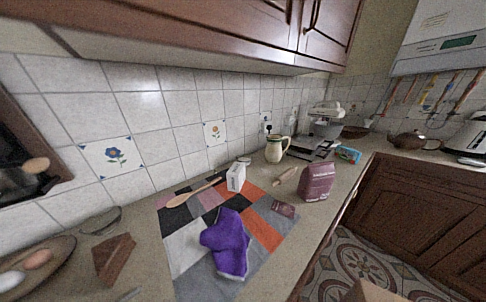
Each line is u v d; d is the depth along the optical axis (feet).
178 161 2.057
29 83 1.042
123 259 1.118
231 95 2.278
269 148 2.481
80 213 1.505
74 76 1.168
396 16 3.208
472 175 2.079
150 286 0.991
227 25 0.850
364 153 2.831
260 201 1.716
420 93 3.271
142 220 1.550
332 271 3.238
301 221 1.419
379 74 3.692
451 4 2.199
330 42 1.834
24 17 0.442
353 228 4.053
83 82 1.211
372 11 3.462
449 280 2.676
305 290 2.955
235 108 2.426
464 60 2.251
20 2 0.428
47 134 1.178
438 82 3.040
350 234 4.042
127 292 0.967
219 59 1.455
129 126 1.529
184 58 1.344
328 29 1.644
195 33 0.764
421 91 3.251
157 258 1.165
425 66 2.553
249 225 1.407
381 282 3.005
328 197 1.718
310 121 3.567
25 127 1.065
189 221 1.497
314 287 2.993
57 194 1.343
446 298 2.725
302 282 0.962
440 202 2.460
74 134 1.280
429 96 3.186
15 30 0.947
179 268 1.084
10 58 0.962
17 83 1.010
